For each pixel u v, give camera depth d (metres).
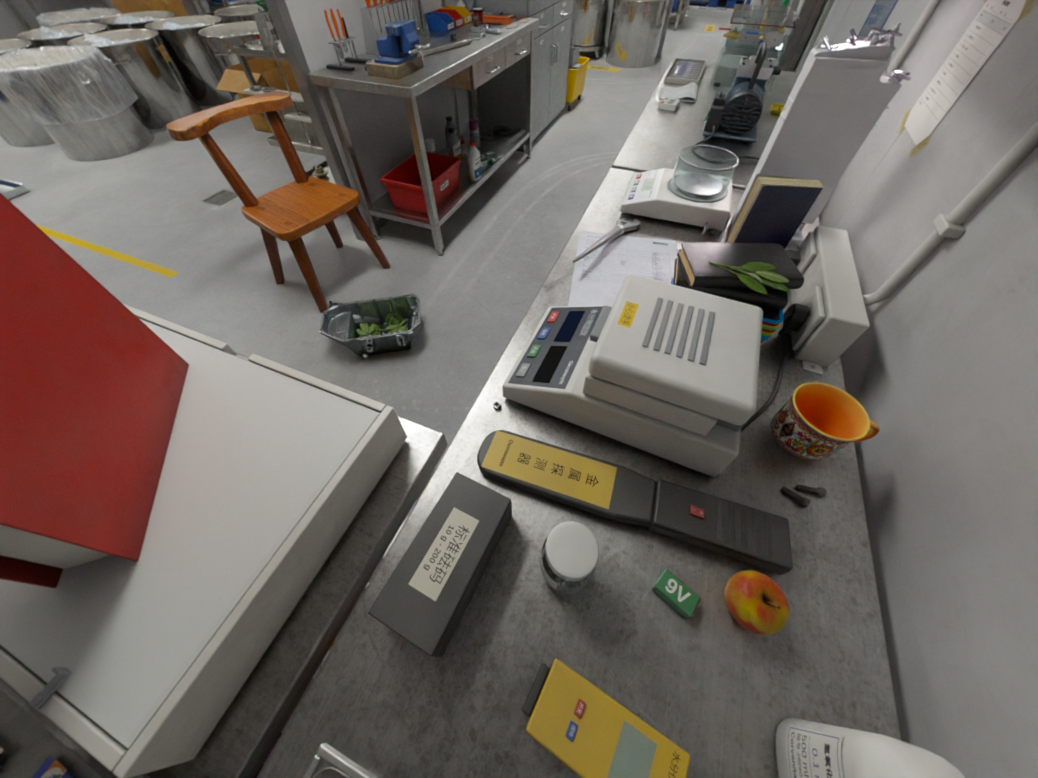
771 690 0.394
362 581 0.475
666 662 0.409
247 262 2.219
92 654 0.344
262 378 0.542
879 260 0.737
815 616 0.434
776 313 0.633
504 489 0.529
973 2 0.700
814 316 0.627
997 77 0.584
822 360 0.654
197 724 0.350
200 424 0.495
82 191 2.775
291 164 1.848
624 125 3.515
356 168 2.025
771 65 1.188
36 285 0.366
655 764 0.341
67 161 3.097
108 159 3.117
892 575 0.492
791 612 0.436
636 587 0.453
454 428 1.515
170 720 0.320
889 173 0.799
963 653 0.384
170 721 0.320
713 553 0.476
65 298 0.392
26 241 0.368
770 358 0.676
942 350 0.526
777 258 0.646
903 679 0.436
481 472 0.545
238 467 0.457
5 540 0.321
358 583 0.466
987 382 0.448
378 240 2.354
